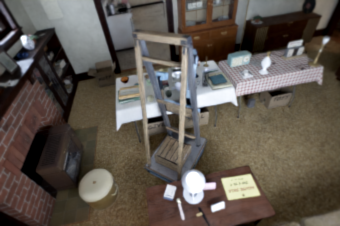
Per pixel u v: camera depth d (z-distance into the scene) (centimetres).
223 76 248.2
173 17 372.9
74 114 350.6
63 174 212.8
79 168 253.0
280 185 218.0
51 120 262.3
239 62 265.1
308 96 316.6
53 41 363.9
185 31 362.4
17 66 217.8
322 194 206.3
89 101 374.2
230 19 361.0
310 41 412.5
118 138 297.5
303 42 411.5
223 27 360.7
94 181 209.2
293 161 237.2
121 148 282.2
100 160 272.2
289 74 246.3
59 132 237.8
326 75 350.3
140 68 159.4
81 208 223.9
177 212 170.3
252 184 180.2
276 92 319.5
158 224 165.0
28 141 205.2
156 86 190.1
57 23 346.5
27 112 214.7
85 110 355.3
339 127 266.4
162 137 288.8
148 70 174.4
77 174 243.6
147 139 207.9
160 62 151.5
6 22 279.8
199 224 161.4
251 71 258.0
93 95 387.4
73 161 255.7
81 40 374.3
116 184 228.3
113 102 363.2
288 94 290.5
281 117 290.3
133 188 236.1
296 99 314.2
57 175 212.1
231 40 382.0
